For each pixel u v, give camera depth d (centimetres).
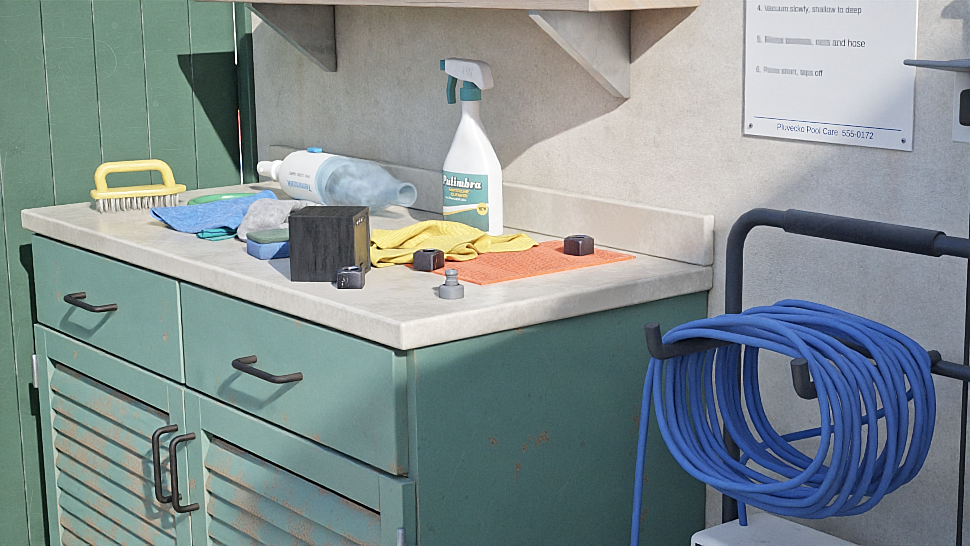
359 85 282.4
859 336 172.8
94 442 267.1
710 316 220.2
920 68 186.9
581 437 209.0
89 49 296.5
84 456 271.5
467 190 240.0
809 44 199.3
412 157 272.3
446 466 195.6
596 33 221.1
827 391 165.4
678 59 218.4
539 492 205.8
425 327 188.9
